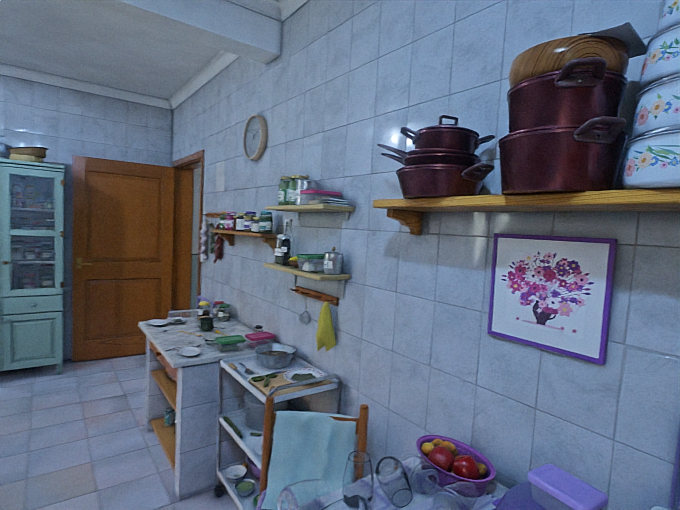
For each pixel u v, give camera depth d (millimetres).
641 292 970
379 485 1203
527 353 1200
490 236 1300
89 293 4098
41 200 3705
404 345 1611
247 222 2593
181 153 4253
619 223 1007
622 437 1002
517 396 1225
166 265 4473
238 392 2309
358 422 1568
